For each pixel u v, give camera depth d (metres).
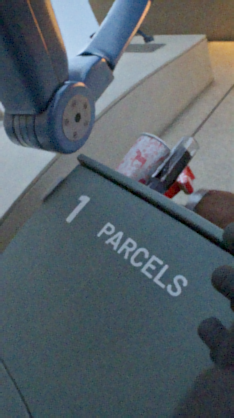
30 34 0.169
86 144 0.663
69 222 0.318
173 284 0.227
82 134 0.324
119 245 0.273
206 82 0.918
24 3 0.152
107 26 0.318
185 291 0.219
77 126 0.305
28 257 0.318
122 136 0.746
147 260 0.251
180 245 0.244
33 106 0.242
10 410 0.209
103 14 1.594
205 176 0.720
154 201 0.278
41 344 0.245
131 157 0.356
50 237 0.320
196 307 0.206
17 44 0.164
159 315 0.217
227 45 1.115
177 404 0.158
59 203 0.344
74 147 0.319
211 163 0.733
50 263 0.299
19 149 0.720
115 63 0.339
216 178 0.700
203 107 0.879
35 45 0.181
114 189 0.316
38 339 0.250
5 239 0.620
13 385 0.225
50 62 0.214
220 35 1.156
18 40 0.162
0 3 0.138
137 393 0.178
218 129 0.791
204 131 0.811
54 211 0.341
